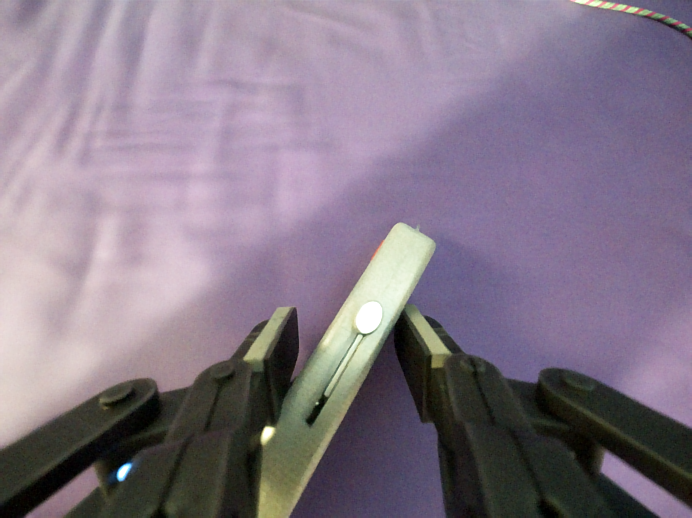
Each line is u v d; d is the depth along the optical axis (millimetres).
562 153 150
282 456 67
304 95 155
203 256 118
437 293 117
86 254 115
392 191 135
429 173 140
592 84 172
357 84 161
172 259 117
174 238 120
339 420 71
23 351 101
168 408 51
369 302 77
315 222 127
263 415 61
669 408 106
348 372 74
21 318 105
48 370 99
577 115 161
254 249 120
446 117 155
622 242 131
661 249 131
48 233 118
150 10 175
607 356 112
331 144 144
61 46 159
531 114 160
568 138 154
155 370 101
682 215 139
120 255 116
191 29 171
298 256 120
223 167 135
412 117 154
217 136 142
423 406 65
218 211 126
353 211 130
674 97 172
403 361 86
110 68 155
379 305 76
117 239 119
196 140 140
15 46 157
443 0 197
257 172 135
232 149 139
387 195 134
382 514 89
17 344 102
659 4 210
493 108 160
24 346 102
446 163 143
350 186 135
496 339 112
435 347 64
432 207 133
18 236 117
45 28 164
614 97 169
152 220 123
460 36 182
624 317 118
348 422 98
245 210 127
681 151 155
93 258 115
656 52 188
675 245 132
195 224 123
